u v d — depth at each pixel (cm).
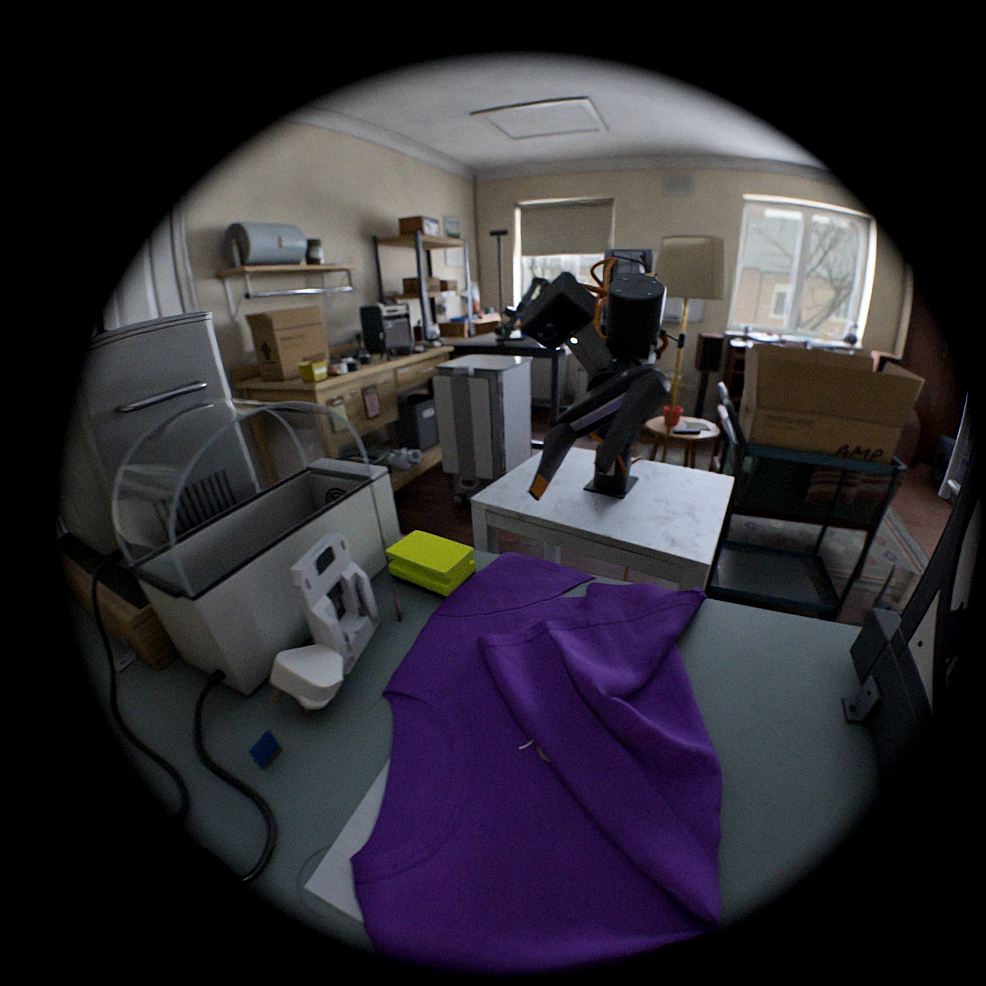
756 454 129.9
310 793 29.9
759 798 28.7
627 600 48.6
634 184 328.4
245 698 37.5
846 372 107.4
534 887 24.3
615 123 241.1
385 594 51.7
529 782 30.9
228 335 188.6
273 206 192.2
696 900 21.1
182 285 159.3
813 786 28.9
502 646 42.4
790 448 126.9
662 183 320.4
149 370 36.1
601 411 41.1
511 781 31.0
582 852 26.2
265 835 26.6
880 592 162.4
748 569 171.3
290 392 188.3
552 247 387.7
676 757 30.2
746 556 179.7
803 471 171.1
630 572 199.4
